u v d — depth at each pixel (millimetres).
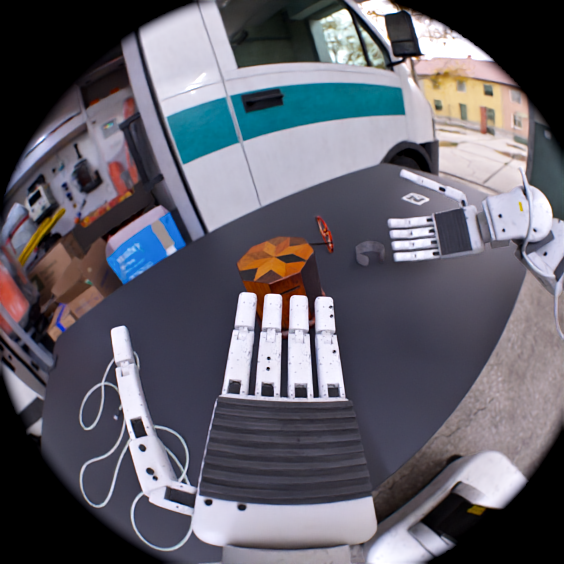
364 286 414
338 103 816
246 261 345
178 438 263
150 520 153
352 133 946
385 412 246
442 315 326
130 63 416
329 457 84
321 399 117
